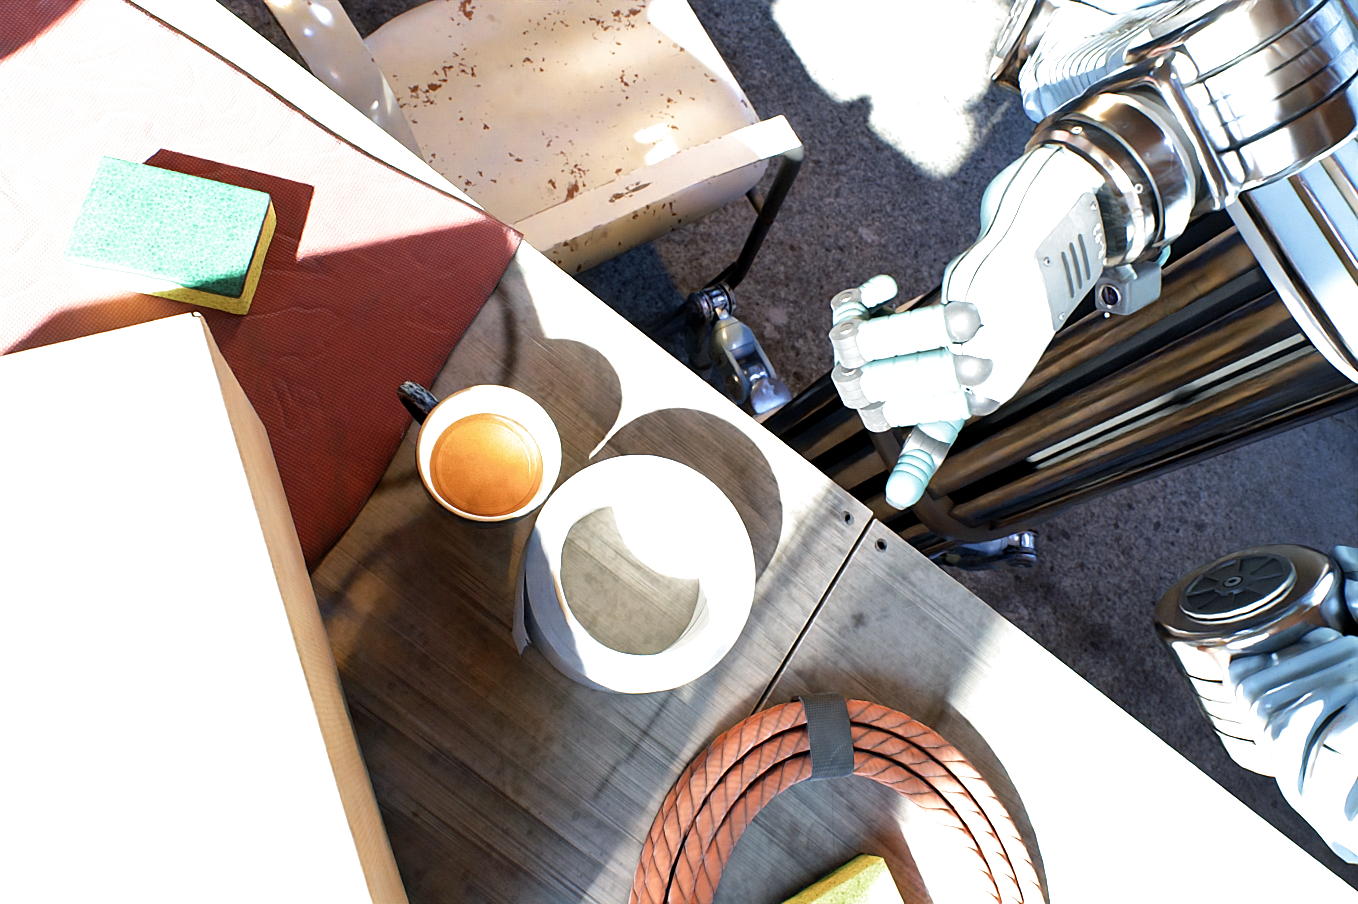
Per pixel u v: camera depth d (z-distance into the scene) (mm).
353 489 443
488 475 436
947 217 1871
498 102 1213
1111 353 660
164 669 276
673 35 1288
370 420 455
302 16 646
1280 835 519
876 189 1847
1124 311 410
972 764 485
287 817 274
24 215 443
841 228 1797
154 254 430
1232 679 438
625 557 470
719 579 442
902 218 1842
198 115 479
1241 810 517
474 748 425
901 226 1835
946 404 324
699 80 1274
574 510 424
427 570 443
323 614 426
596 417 488
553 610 408
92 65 473
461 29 1227
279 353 454
